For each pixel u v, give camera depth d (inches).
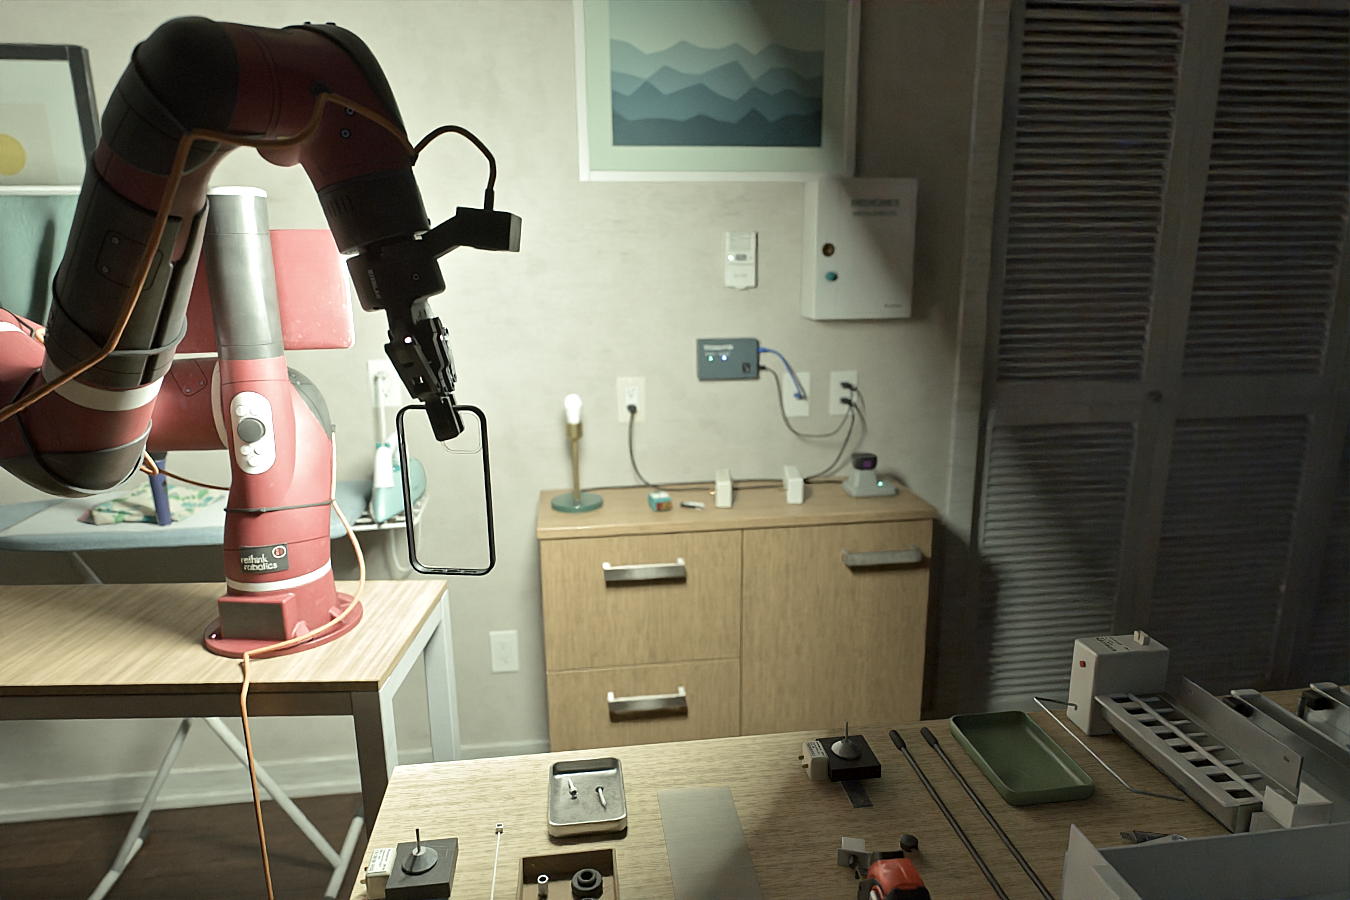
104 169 23.16
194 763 83.58
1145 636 39.07
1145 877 27.93
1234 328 89.29
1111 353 87.86
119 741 82.04
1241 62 82.88
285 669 42.02
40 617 48.50
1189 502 93.80
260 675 41.44
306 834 72.36
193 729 82.75
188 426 44.38
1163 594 96.24
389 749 42.31
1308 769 35.94
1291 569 96.99
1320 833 28.51
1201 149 83.90
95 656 43.63
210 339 43.58
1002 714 39.74
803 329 81.56
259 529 43.34
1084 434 89.62
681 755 37.91
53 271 62.86
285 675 41.42
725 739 39.12
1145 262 86.20
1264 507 95.18
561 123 74.34
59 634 46.25
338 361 76.51
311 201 73.11
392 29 70.86
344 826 80.20
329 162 26.14
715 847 32.00
